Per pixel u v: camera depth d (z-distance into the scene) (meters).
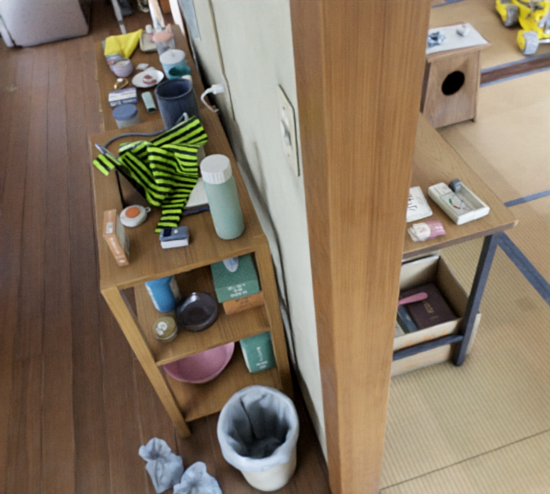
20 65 3.971
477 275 1.593
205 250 1.316
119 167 1.384
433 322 1.946
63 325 2.267
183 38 2.318
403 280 2.030
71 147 3.172
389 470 1.730
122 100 1.975
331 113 0.574
